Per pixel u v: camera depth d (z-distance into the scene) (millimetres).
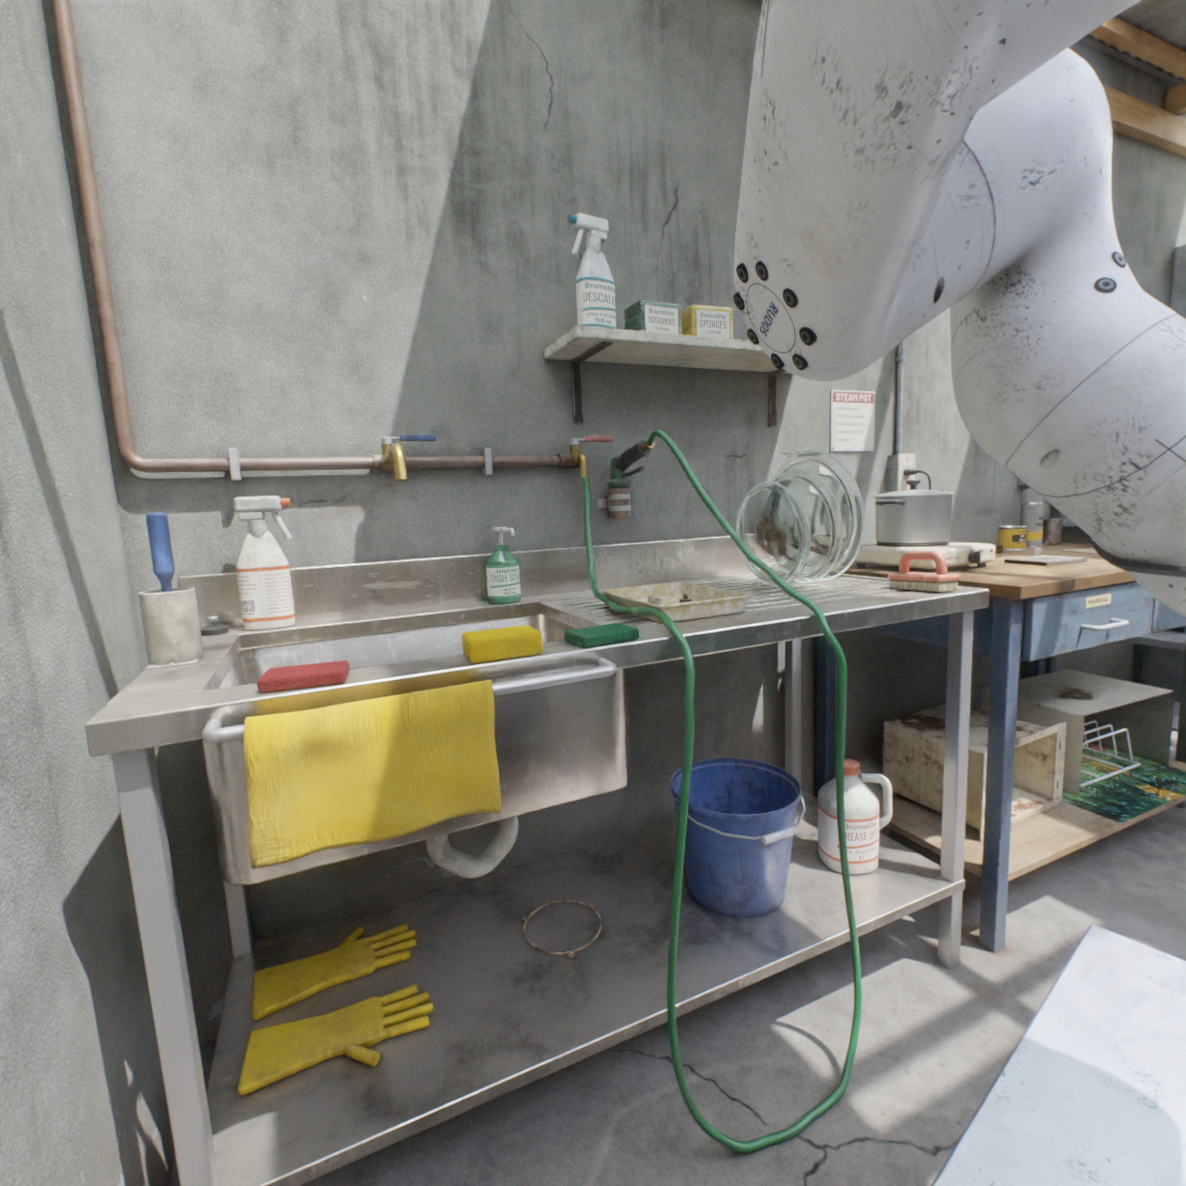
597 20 1412
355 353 1276
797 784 1348
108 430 1120
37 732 739
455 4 1285
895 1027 1256
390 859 1419
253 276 1188
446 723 763
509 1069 964
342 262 1249
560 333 1454
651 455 1590
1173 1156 331
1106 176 261
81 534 945
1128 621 1504
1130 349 247
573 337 1280
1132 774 1893
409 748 747
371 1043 1013
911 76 159
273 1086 954
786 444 1768
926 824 1665
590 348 1365
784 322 264
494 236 1368
